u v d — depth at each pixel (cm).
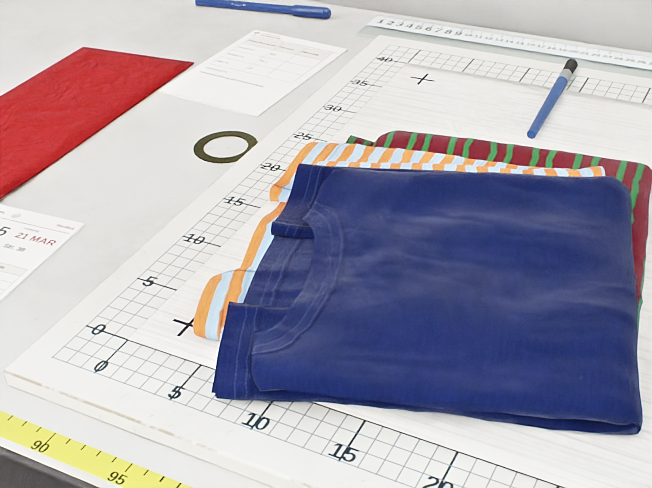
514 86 79.2
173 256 61.8
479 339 50.2
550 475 45.7
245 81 84.8
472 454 47.0
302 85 84.0
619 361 48.2
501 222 57.1
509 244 55.8
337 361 49.5
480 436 47.9
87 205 69.5
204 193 67.9
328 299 53.7
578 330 49.6
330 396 49.4
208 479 48.1
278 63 87.5
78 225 67.1
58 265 63.6
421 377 48.5
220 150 75.2
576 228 56.0
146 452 49.8
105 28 96.4
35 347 55.1
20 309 59.9
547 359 48.9
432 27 92.3
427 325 51.0
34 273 63.0
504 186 59.6
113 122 79.8
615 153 69.7
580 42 88.8
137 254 62.2
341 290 54.4
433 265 55.4
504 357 49.3
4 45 94.0
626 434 47.0
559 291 52.4
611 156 69.4
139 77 86.2
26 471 49.9
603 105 75.8
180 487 47.7
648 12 87.0
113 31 95.7
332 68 86.6
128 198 70.0
